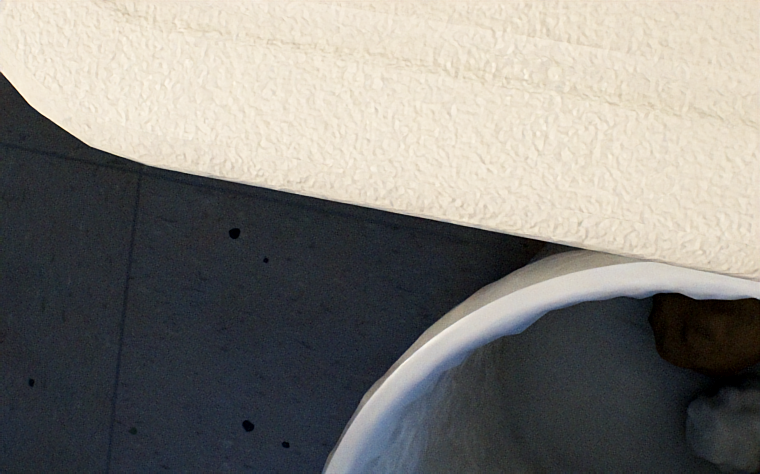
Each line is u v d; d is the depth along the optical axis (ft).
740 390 2.897
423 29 0.617
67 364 3.459
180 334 3.358
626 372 3.052
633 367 3.046
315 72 0.634
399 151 0.631
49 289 3.429
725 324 2.768
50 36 0.665
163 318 3.362
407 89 0.625
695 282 1.642
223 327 3.325
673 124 0.597
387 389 1.771
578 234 0.623
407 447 2.148
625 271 1.662
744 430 2.832
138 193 3.313
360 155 0.636
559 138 0.611
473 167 0.624
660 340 2.900
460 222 0.647
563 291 1.684
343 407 3.285
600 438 3.098
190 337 3.353
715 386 3.006
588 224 0.618
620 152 0.605
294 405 3.317
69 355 3.452
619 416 3.077
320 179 0.647
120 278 3.371
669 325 2.860
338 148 0.638
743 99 0.591
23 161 3.378
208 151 0.657
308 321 3.265
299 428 3.326
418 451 2.268
